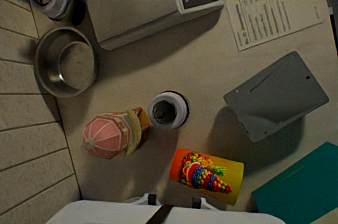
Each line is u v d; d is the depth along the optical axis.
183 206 0.437
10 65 0.395
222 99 0.396
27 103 0.412
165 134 0.431
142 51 0.425
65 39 0.446
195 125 0.414
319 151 0.351
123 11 0.369
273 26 0.362
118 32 0.375
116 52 0.438
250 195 0.402
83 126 0.476
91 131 0.330
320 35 0.348
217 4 0.358
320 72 0.353
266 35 0.366
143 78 0.430
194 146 0.419
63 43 0.453
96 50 0.449
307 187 0.299
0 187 0.331
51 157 0.439
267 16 0.362
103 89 0.454
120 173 0.466
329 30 0.344
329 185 0.272
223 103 0.397
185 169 0.358
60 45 0.454
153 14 0.356
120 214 0.169
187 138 0.420
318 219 0.241
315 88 0.307
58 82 0.462
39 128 0.426
